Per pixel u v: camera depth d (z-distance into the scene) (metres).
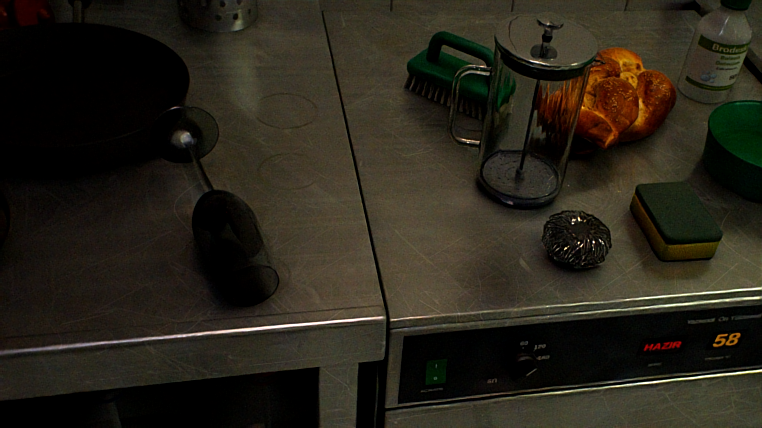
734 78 1.084
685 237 0.833
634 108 0.962
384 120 0.987
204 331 0.675
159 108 0.905
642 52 1.191
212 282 0.728
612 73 0.999
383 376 0.815
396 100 1.023
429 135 0.974
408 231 0.840
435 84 1.029
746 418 1.001
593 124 0.939
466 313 0.764
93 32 0.941
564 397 0.886
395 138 0.961
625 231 0.881
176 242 0.760
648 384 0.906
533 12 1.248
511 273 0.811
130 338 0.662
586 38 0.813
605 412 0.925
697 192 0.949
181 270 0.734
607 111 0.952
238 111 0.928
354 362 0.737
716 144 0.947
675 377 0.916
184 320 0.692
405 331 0.757
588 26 1.233
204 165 0.849
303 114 0.940
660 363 0.883
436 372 0.800
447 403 0.853
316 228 0.797
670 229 0.840
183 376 0.698
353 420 0.845
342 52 1.094
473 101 1.002
